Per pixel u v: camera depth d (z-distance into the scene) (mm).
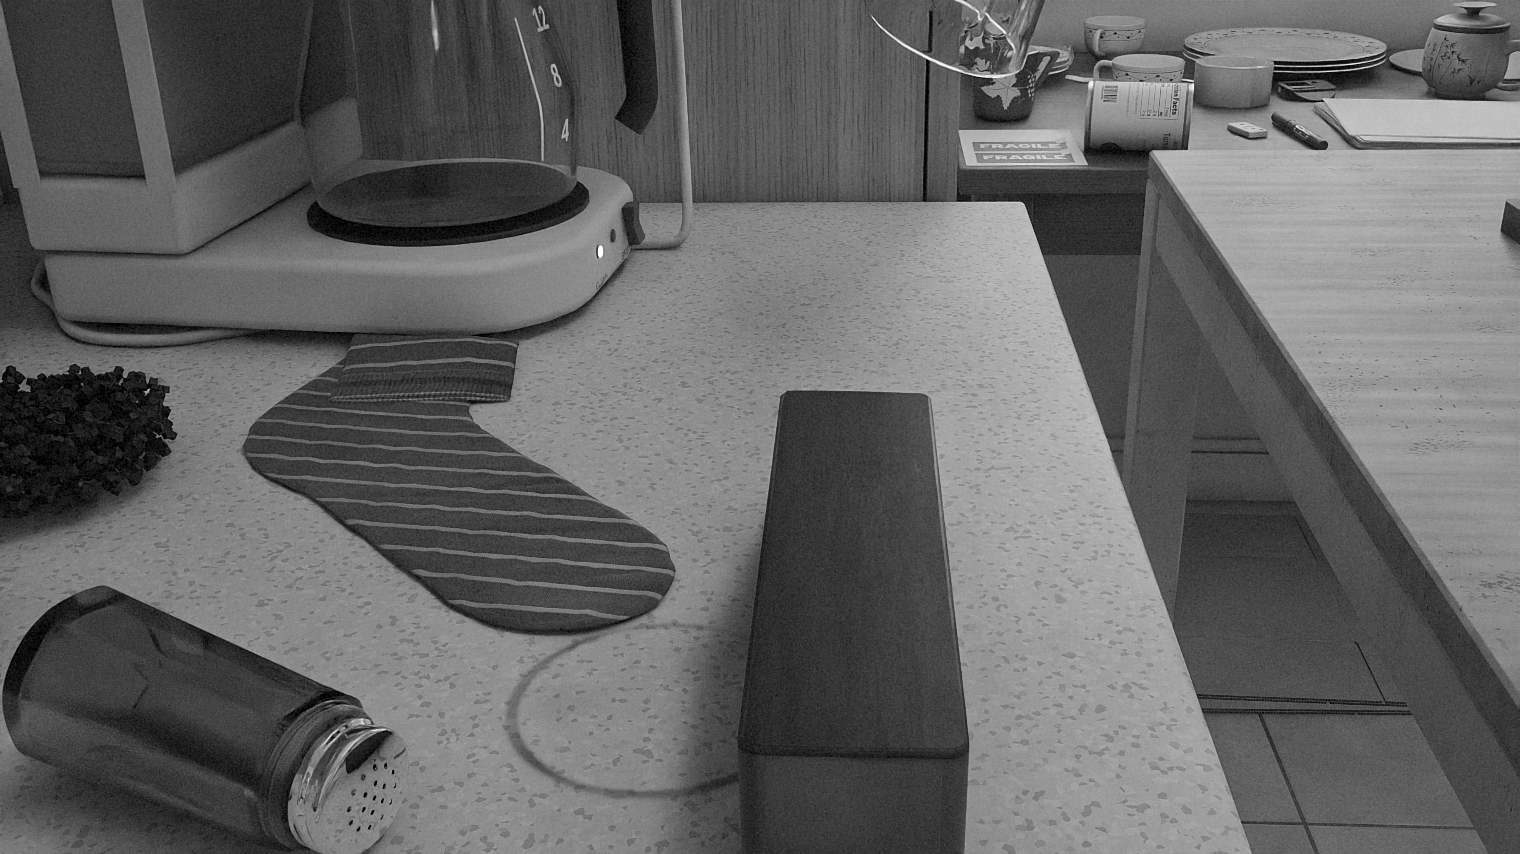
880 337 673
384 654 440
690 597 466
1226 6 2206
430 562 485
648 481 543
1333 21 2204
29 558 499
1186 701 410
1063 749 391
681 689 420
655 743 397
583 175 790
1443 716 421
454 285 654
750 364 646
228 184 700
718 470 550
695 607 461
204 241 683
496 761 391
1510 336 596
